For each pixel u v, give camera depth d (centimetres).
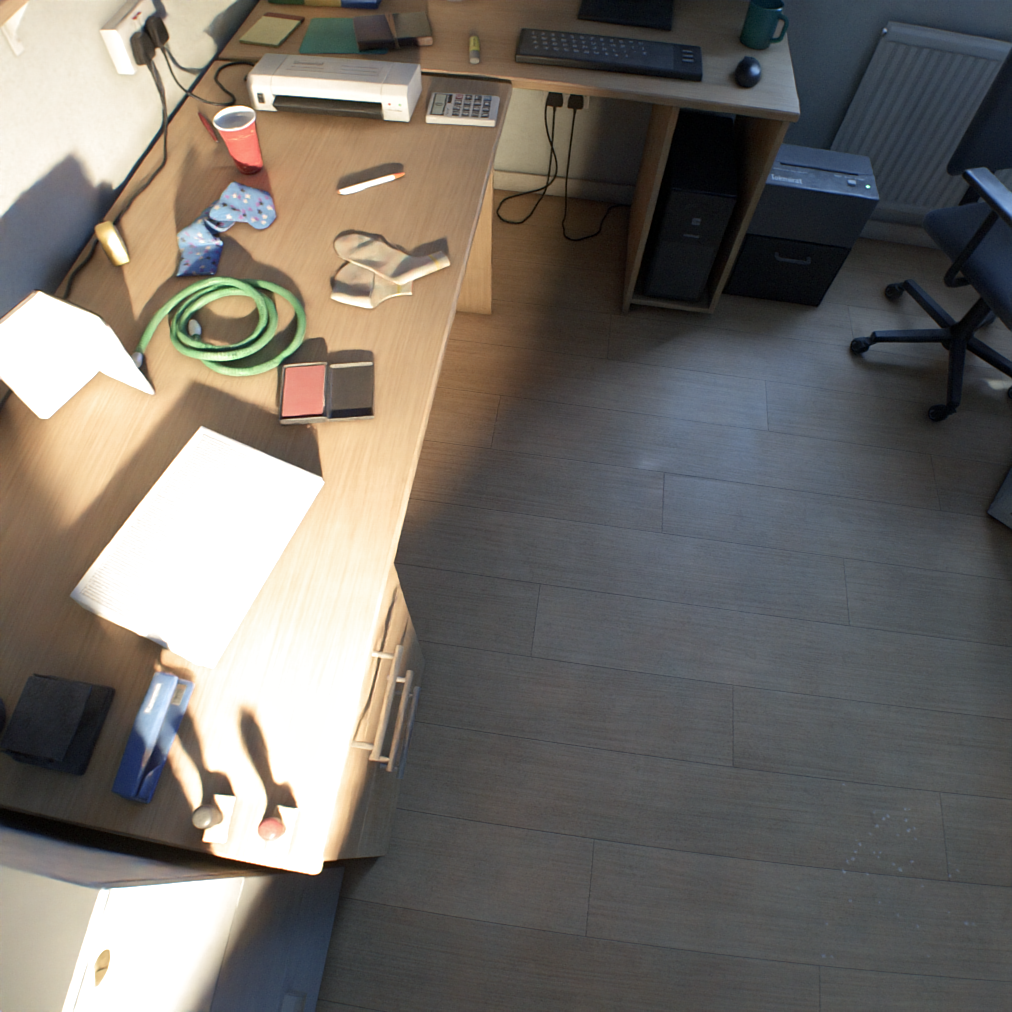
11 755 74.5
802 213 188.9
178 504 91.2
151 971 56.8
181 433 100.4
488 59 152.6
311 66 137.1
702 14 167.2
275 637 86.0
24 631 85.0
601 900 136.2
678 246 189.1
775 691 158.2
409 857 139.0
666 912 135.4
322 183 129.1
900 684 159.6
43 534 91.7
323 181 129.5
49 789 76.0
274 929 92.0
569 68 151.7
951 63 177.0
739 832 143.1
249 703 81.9
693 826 143.5
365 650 85.6
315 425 101.8
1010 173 201.9
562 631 163.8
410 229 123.3
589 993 128.1
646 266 206.7
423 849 139.9
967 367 209.0
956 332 196.8
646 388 200.1
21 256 107.3
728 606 168.1
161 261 117.9
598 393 198.7
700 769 149.3
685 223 182.0
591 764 149.2
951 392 190.8
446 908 134.7
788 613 167.7
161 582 85.7
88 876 52.1
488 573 170.5
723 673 159.9
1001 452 193.5
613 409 196.1
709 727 153.8
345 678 83.8
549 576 170.6
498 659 160.1
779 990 128.8
